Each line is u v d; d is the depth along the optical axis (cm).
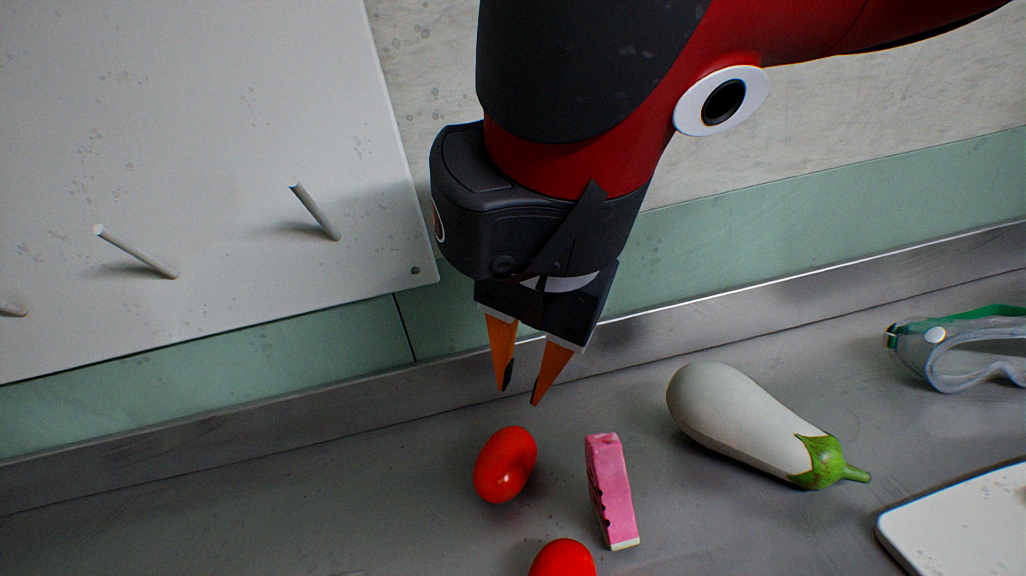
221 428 61.3
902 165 59.9
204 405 60.9
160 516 58.6
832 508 46.3
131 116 45.1
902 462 48.6
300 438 63.6
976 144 60.1
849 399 56.0
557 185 24.4
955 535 40.7
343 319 58.5
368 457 61.1
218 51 43.9
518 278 28.7
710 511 48.3
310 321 58.0
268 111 46.7
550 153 23.2
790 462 46.3
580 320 33.8
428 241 54.6
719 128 23.9
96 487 62.6
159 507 59.8
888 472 48.0
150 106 45.0
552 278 30.5
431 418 64.6
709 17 19.4
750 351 64.8
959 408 52.2
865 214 62.2
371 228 53.0
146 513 59.3
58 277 50.4
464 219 25.6
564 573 41.0
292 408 61.4
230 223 50.7
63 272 50.3
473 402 65.0
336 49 45.3
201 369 58.7
